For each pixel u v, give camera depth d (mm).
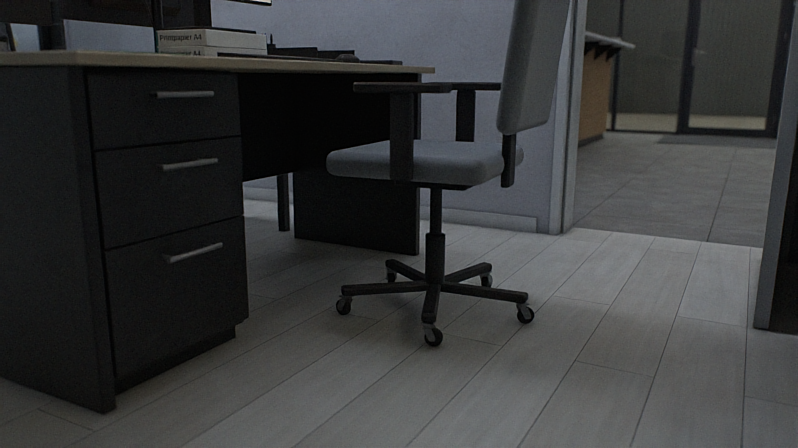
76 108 1222
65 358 1379
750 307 2027
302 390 1469
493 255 2610
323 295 2115
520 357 1651
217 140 1552
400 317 1924
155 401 1415
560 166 2880
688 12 8179
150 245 1410
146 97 1357
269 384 1497
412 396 1444
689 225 3175
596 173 4937
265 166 2604
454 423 1332
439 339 1697
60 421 1331
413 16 3091
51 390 1429
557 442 1264
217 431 1296
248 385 1492
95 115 1257
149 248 1408
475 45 2972
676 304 2050
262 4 2304
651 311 1987
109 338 1346
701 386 1500
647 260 2551
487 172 1622
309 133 2722
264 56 1782
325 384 1499
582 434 1294
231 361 1618
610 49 7415
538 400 1430
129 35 4022
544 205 2962
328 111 2656
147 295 1418
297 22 3412
